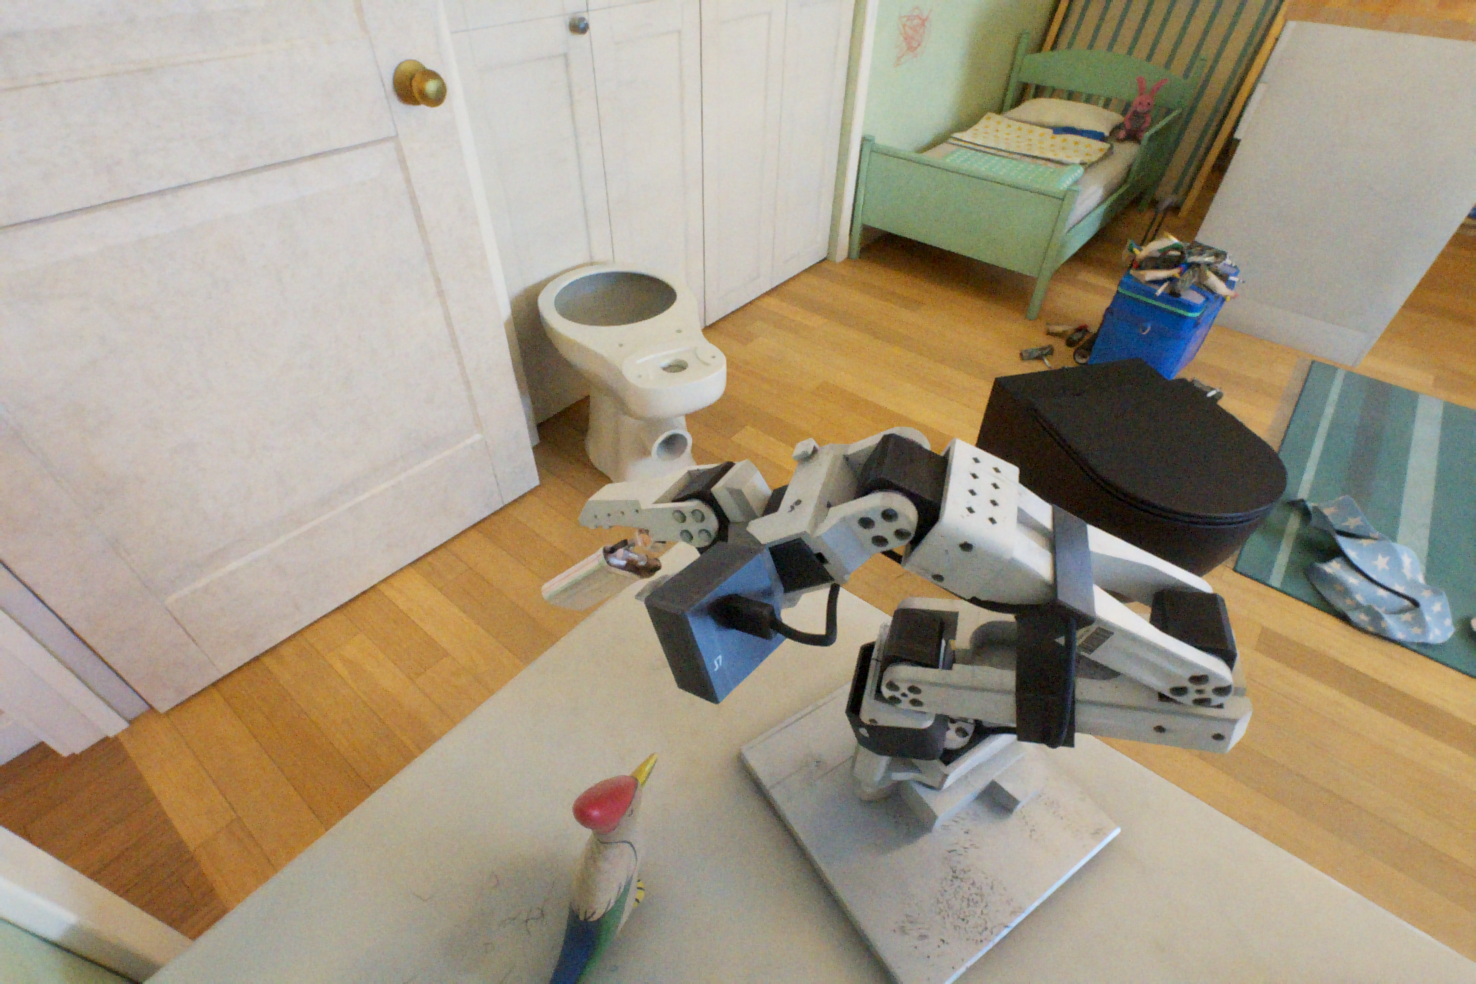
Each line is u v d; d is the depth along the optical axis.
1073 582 0.262
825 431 2.003
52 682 1.170
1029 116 3.055
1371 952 0.375
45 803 1.198
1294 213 2.209
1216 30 3.055
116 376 1.024
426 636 1.464
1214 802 1.241
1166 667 0.263
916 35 2.551
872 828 0.404
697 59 1.843
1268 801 1.244
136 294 0.998
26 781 1.225
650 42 1.713
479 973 0.360
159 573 1.198
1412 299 2.682
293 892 0.385
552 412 1.998
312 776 1.242
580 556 1.636
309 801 1.210
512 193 1.597
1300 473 1.902
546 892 0.388
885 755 0.362
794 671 0.495
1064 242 2.391
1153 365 2.042
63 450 1.019
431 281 1.330
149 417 1.079
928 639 0.334
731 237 2.287
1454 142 1.914
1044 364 2.289
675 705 0.473
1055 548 0.271
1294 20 1.992
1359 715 1.373
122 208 0.948
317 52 1.028
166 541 1.180
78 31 0.842
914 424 2.036
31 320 0.927
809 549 0.273
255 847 1.154
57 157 0.875
